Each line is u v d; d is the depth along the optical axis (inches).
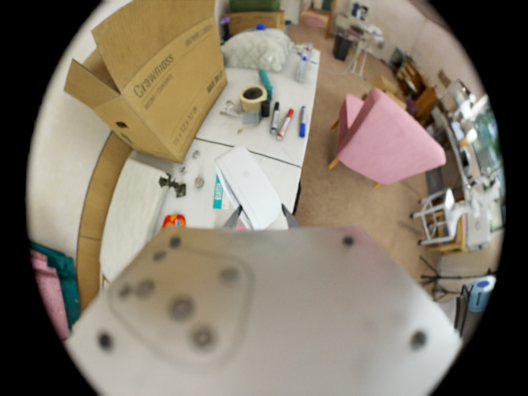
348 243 2.36
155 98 8.93
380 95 16.58
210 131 17.89
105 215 15.18
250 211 6.72
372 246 2.23
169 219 14.70
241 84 20.53
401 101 31.04
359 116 25.34
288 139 17.53
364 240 2.45
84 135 8.08
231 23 25.45
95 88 3.38
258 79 20.91
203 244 2.41
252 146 17.22
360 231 2.80
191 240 2.49
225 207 15.31
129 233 13.15
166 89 9.73
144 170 15.35
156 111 9.72
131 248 12.71
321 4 159.62
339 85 62.86
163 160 16.90
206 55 12.57
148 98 8.15
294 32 87.03
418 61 45.53
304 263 2.03
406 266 38.88
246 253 2.26
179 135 14.39
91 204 11.73
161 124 11.02
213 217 15.06
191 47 9.70
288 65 22.49
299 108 19.04
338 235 2.72
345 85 63.43
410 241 41.51
